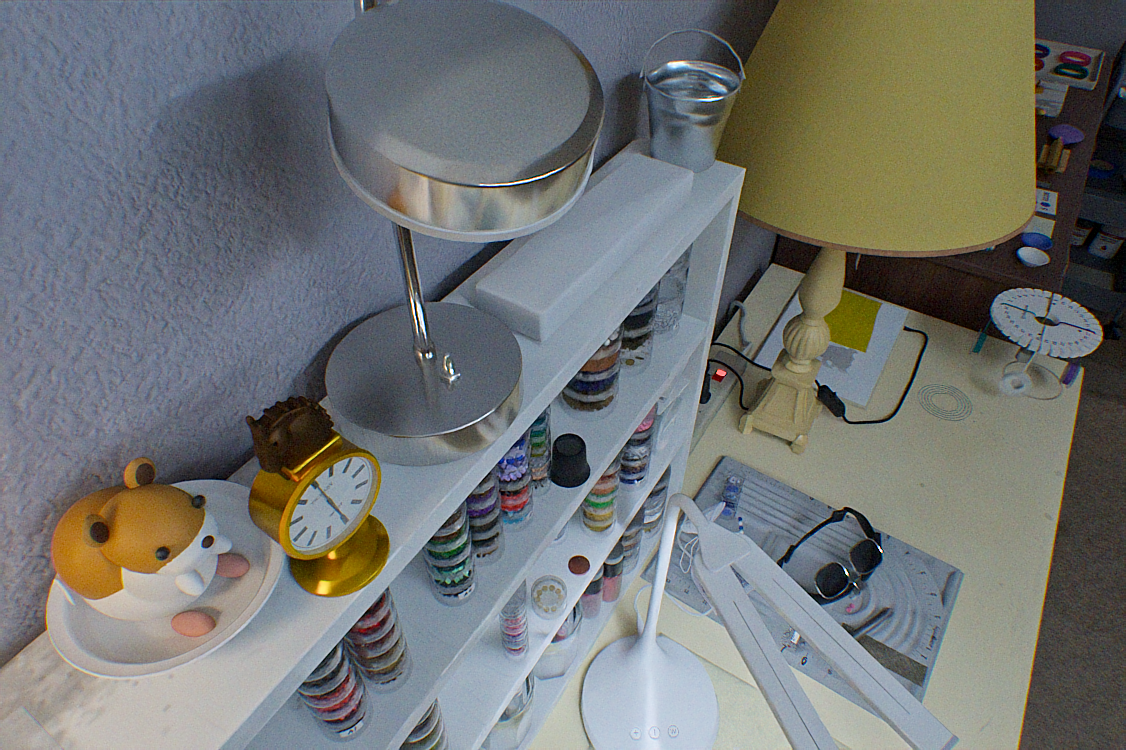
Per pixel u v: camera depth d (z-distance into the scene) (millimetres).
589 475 601
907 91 640
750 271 1398
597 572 806
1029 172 712
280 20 336
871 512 1002
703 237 684
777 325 1266
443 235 240
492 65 242
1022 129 681
